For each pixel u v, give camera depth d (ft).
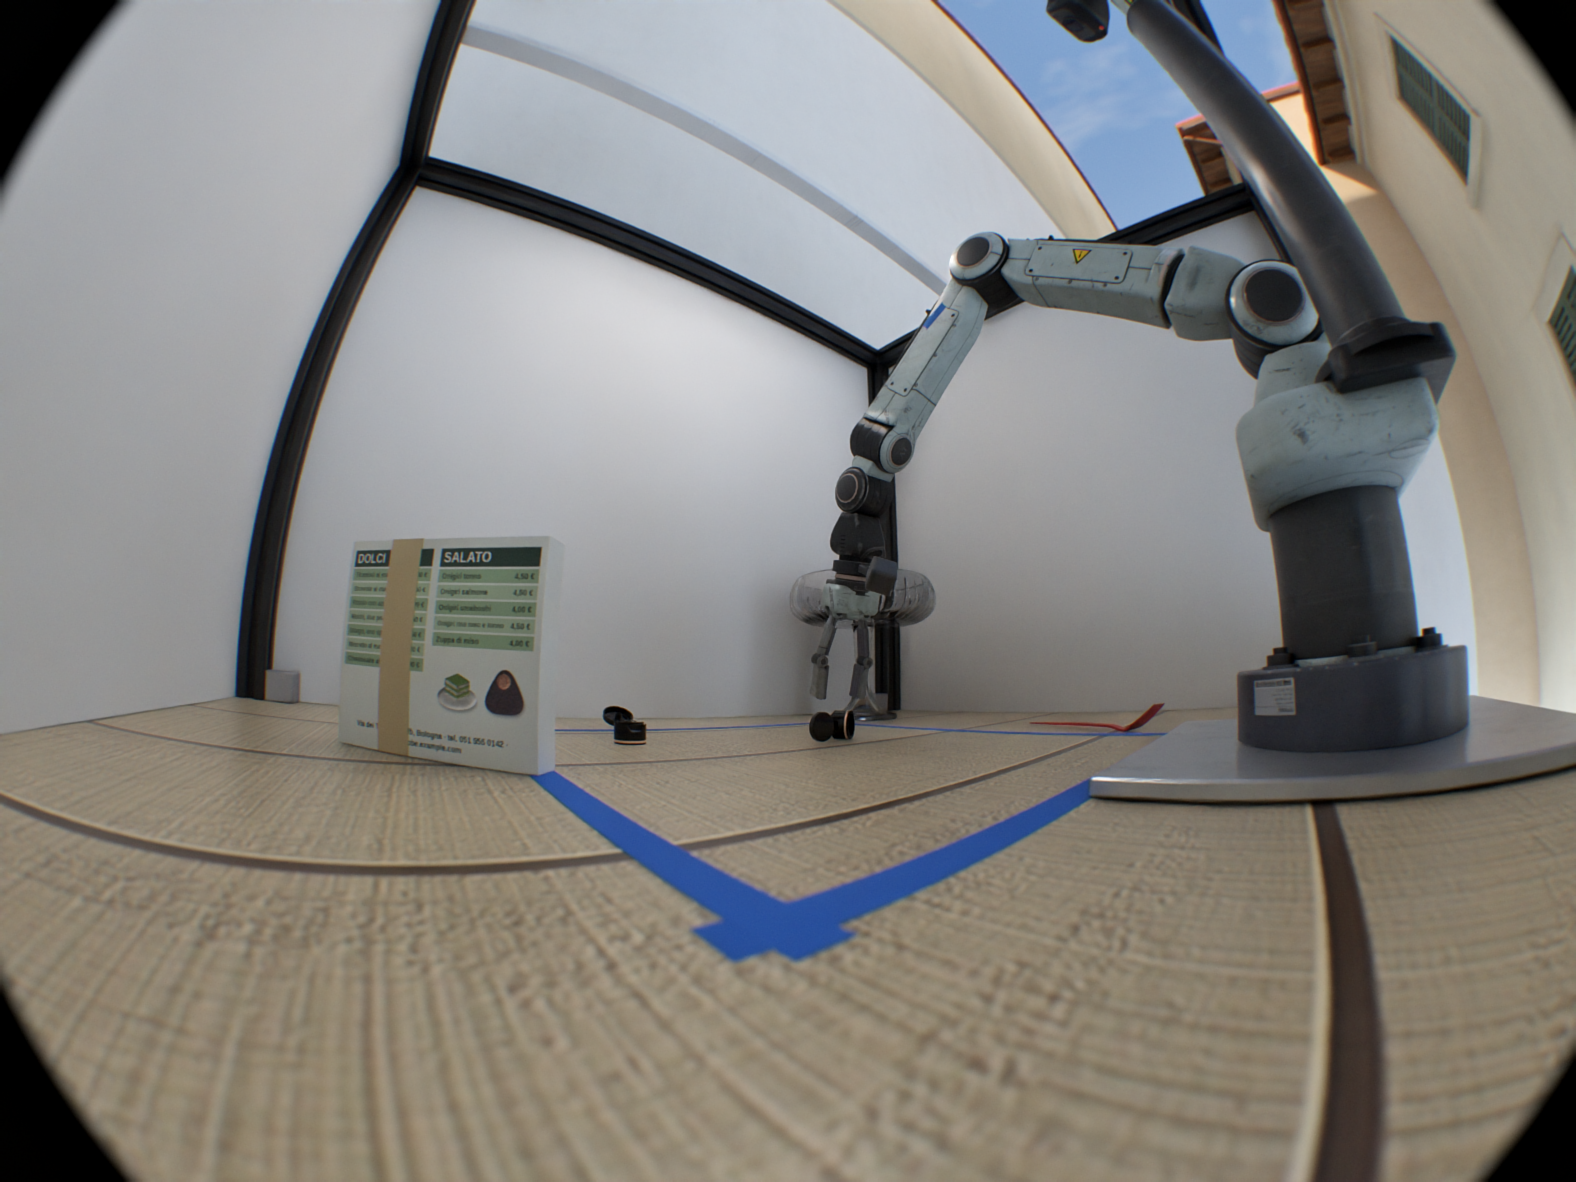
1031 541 2.961
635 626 2.544
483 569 0.982
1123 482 2.542
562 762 1.099
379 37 0.715
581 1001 0.244
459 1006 0.206
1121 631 2.480
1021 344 3.105
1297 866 0.324
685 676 2.689
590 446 2.490
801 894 0.450
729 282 3.055
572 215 2.359
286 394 1.396
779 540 3.226
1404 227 7.432
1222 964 0.225
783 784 0.996
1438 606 4.915
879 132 5.396
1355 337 0.464
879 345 4.459
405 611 0.960
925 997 0.267
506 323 2.224
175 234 0.375
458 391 2.054
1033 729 1.906
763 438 3.247
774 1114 0.165
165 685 0.691
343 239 1.425
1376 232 8.455
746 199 3.629
